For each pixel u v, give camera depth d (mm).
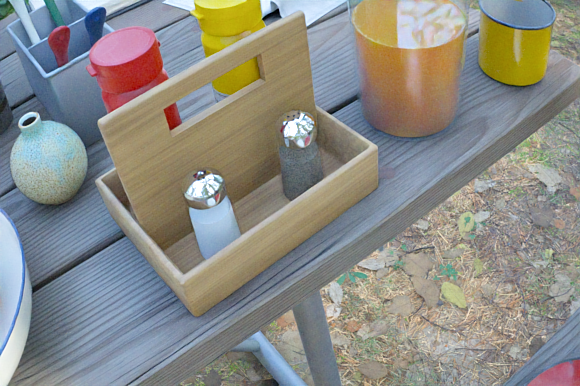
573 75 635
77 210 580
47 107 674
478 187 1526
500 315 1272
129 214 499
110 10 828
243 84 503
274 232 487
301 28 486
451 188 575
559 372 694
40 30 689
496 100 617
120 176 451
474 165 578
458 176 570
